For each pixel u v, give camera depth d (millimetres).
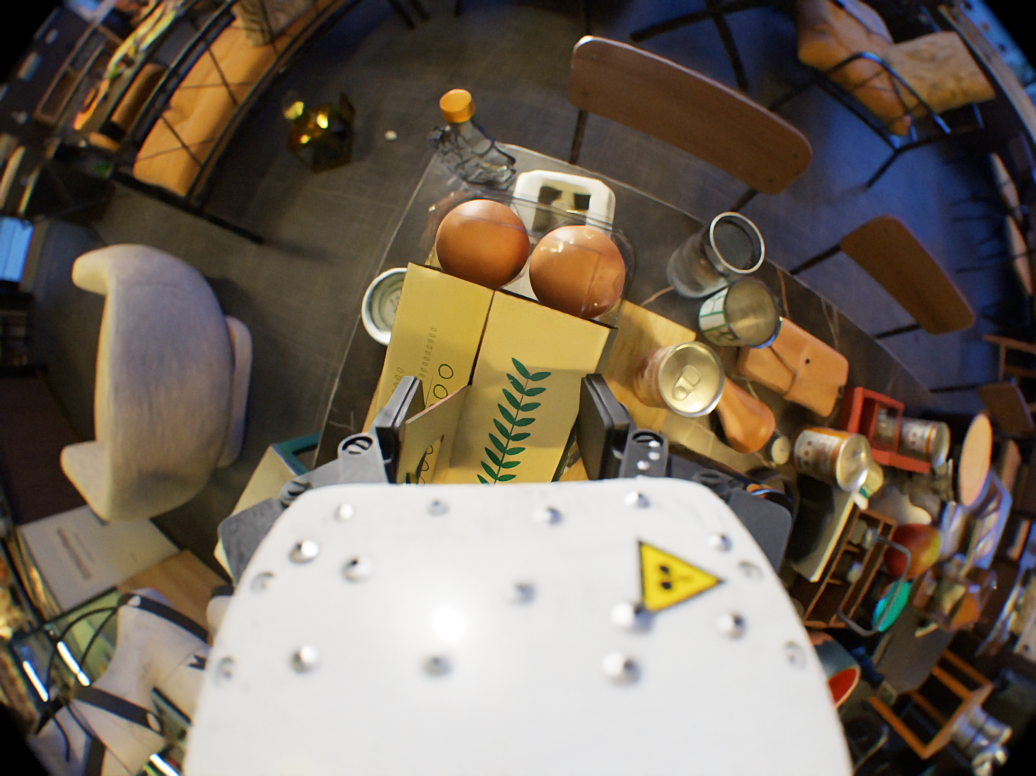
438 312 148
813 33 622
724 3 676
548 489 74
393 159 1165
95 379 1293
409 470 114
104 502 579
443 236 148
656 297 439
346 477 85
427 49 1128
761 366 416
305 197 1184
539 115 1136
